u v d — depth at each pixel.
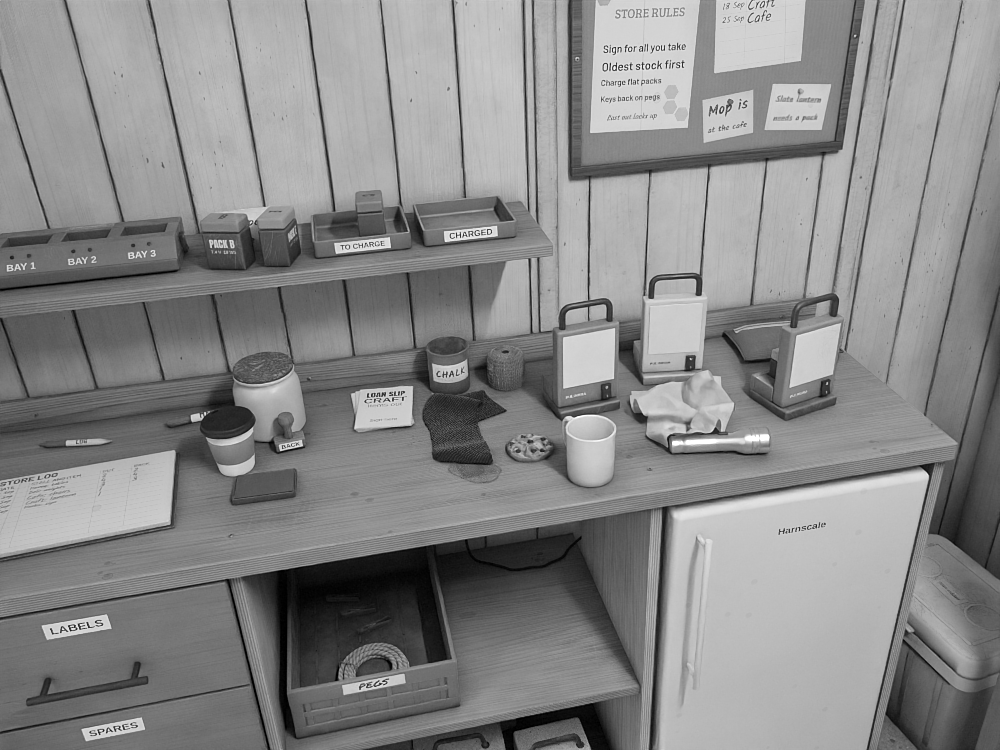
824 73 1.678
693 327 1.691
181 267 1.445
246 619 1.408
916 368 2.078
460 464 1.522
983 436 2.215
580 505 1.415
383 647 1.764
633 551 1.614
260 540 1.363
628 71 1.598
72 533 1.376
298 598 1.901
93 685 1.380
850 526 1.565
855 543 1.587
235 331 1.688
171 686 1.414
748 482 1.466
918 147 1.808
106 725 1.422
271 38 1.465
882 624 1.706
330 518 1.404
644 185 1.722
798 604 1.631
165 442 1.619
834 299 1.552
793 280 1.895
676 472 1.478
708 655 1.646
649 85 1.618
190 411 1.713
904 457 1.512
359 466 1.528
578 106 1.604
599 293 1.812
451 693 1.639
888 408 1.628
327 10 1.463
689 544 1.505
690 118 1.665
